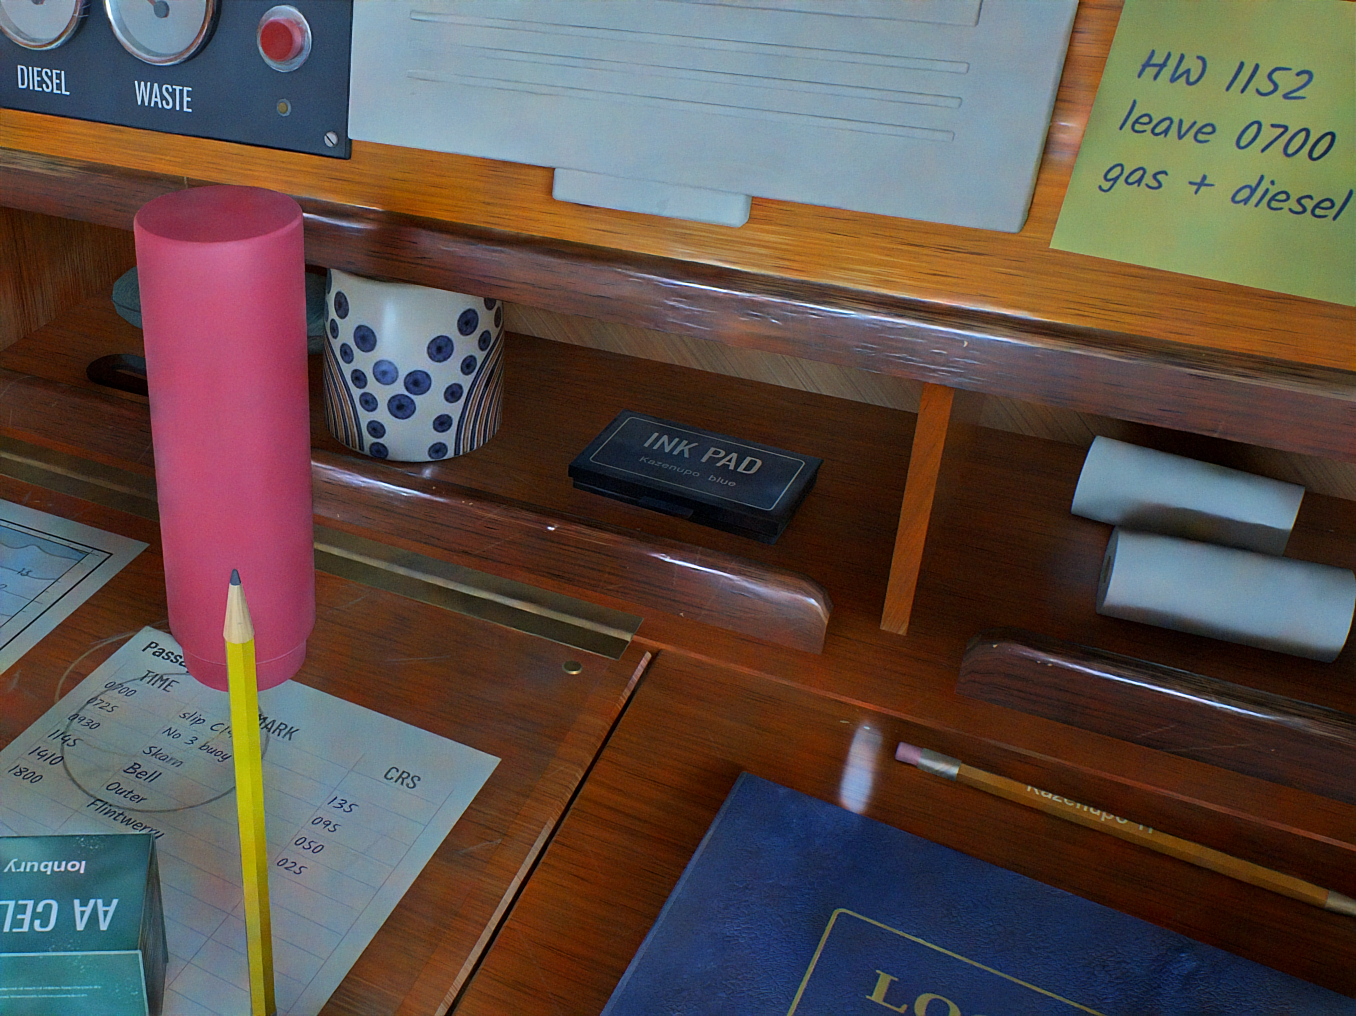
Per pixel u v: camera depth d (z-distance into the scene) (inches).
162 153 21.91
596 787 20.29
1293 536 25.04
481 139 17.95
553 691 22.14
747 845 18.34
